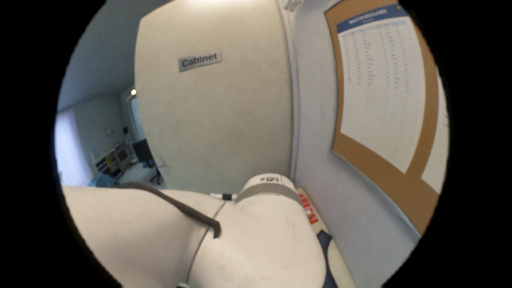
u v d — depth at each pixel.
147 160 1.467
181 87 0.446
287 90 0.523
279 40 0.427
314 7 0.169
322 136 0.355
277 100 0.535
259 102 0.527
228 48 0.418
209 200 0.059
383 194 0.096
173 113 0.481
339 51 0.176
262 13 0.358
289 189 0.097
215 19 0.345
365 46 0.097
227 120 0.536
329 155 0.321
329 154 0.321
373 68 0.104
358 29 0.088
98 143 1.038
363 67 0.128
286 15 0.326
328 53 0.227
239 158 0.615
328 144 0.324
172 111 0.477
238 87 0.491
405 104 0.054
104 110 1.259
